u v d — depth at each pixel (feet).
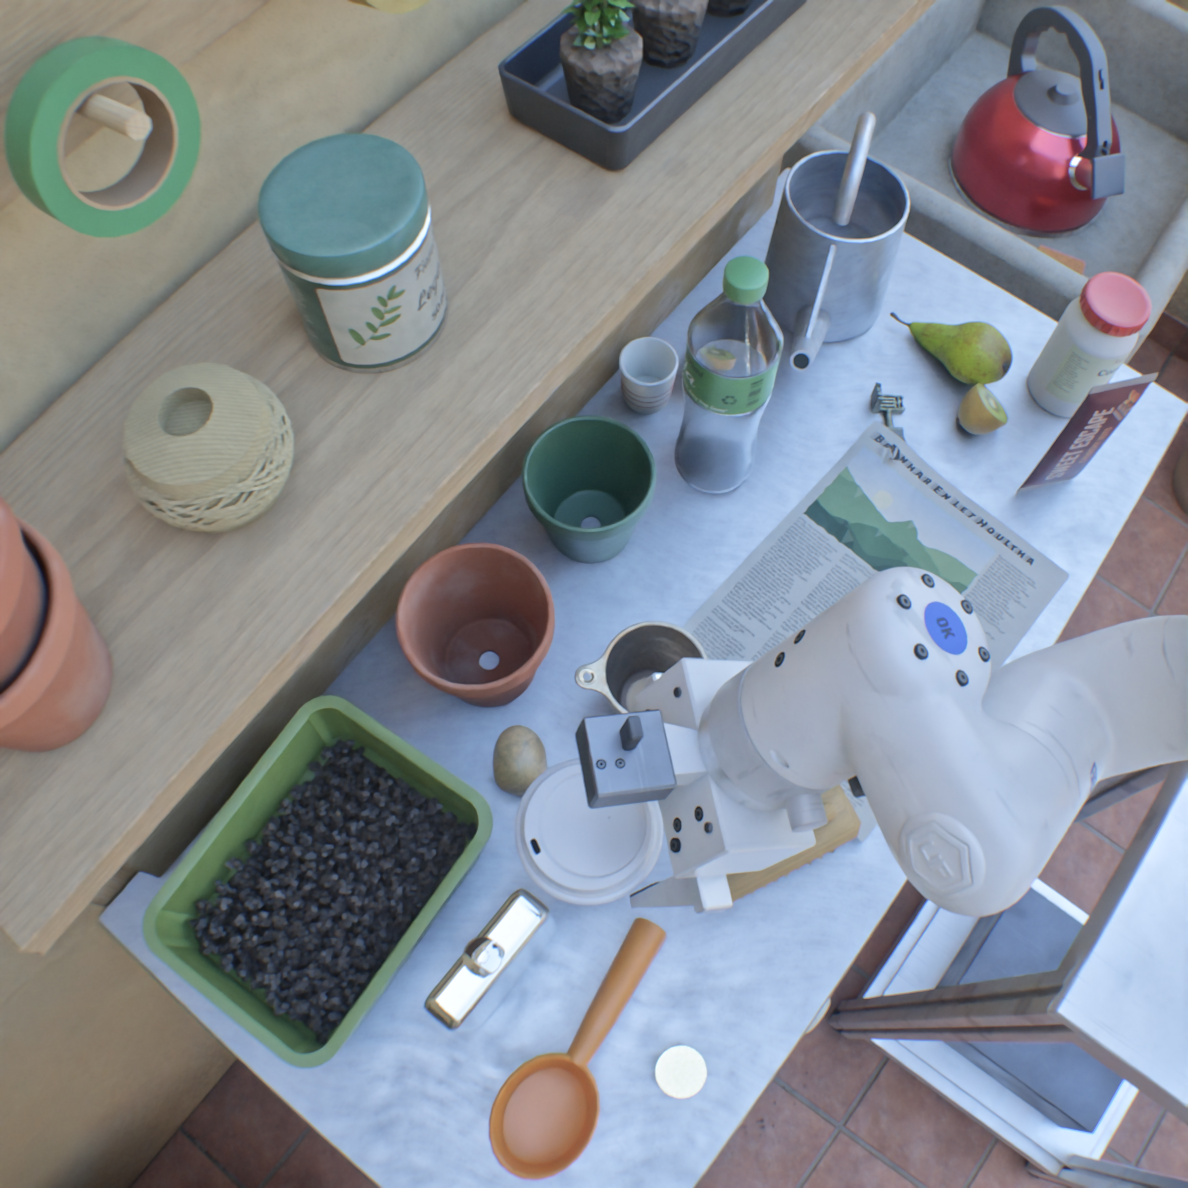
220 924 2.315
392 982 2.366
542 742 2.597
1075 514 2.847
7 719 1.166
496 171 1.796
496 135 1.833
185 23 1.325
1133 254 3.918
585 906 2.437
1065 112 3.645
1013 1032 2.690
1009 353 2.866
